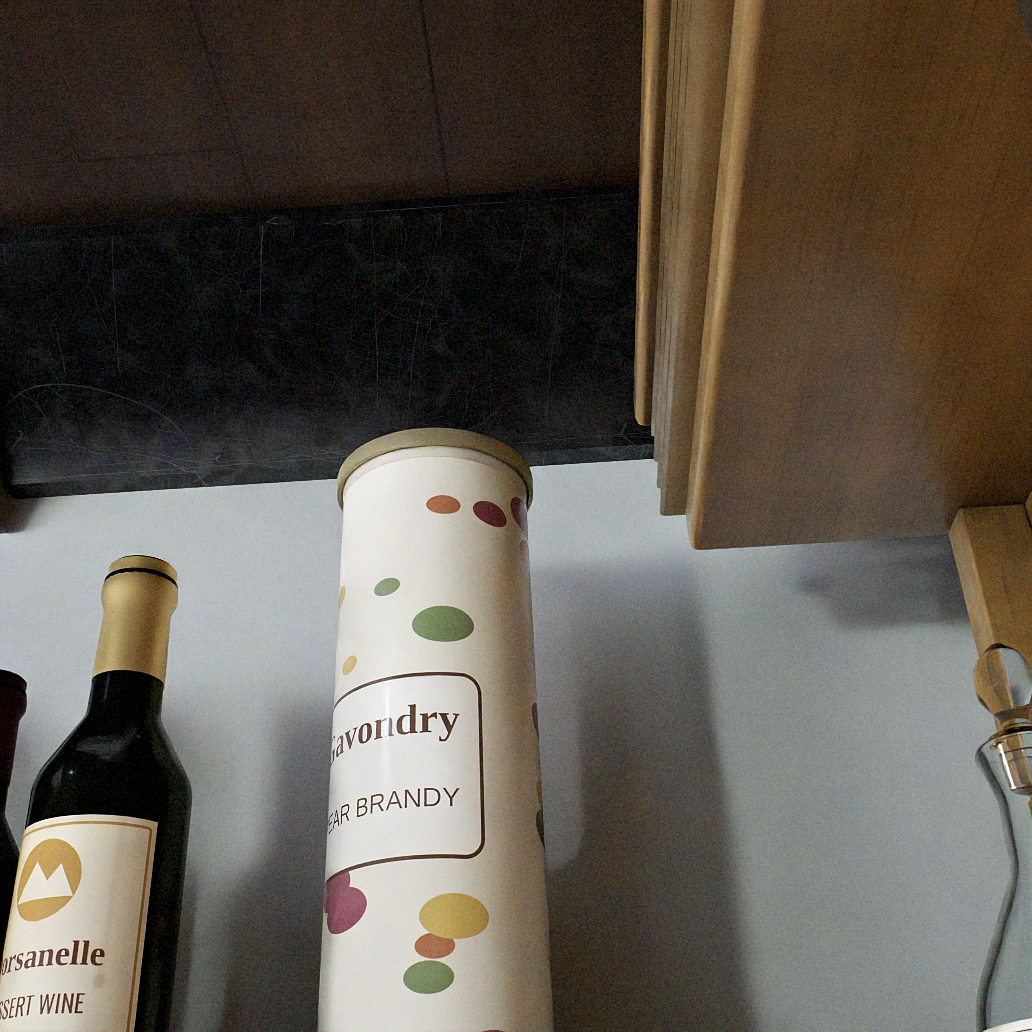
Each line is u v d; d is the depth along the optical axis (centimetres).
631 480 75.8
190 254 68.7
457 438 59.2
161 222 68.3
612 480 75.9
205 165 65.6
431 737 51.7
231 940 63.3
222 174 66.2
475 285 70.5
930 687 67.9
